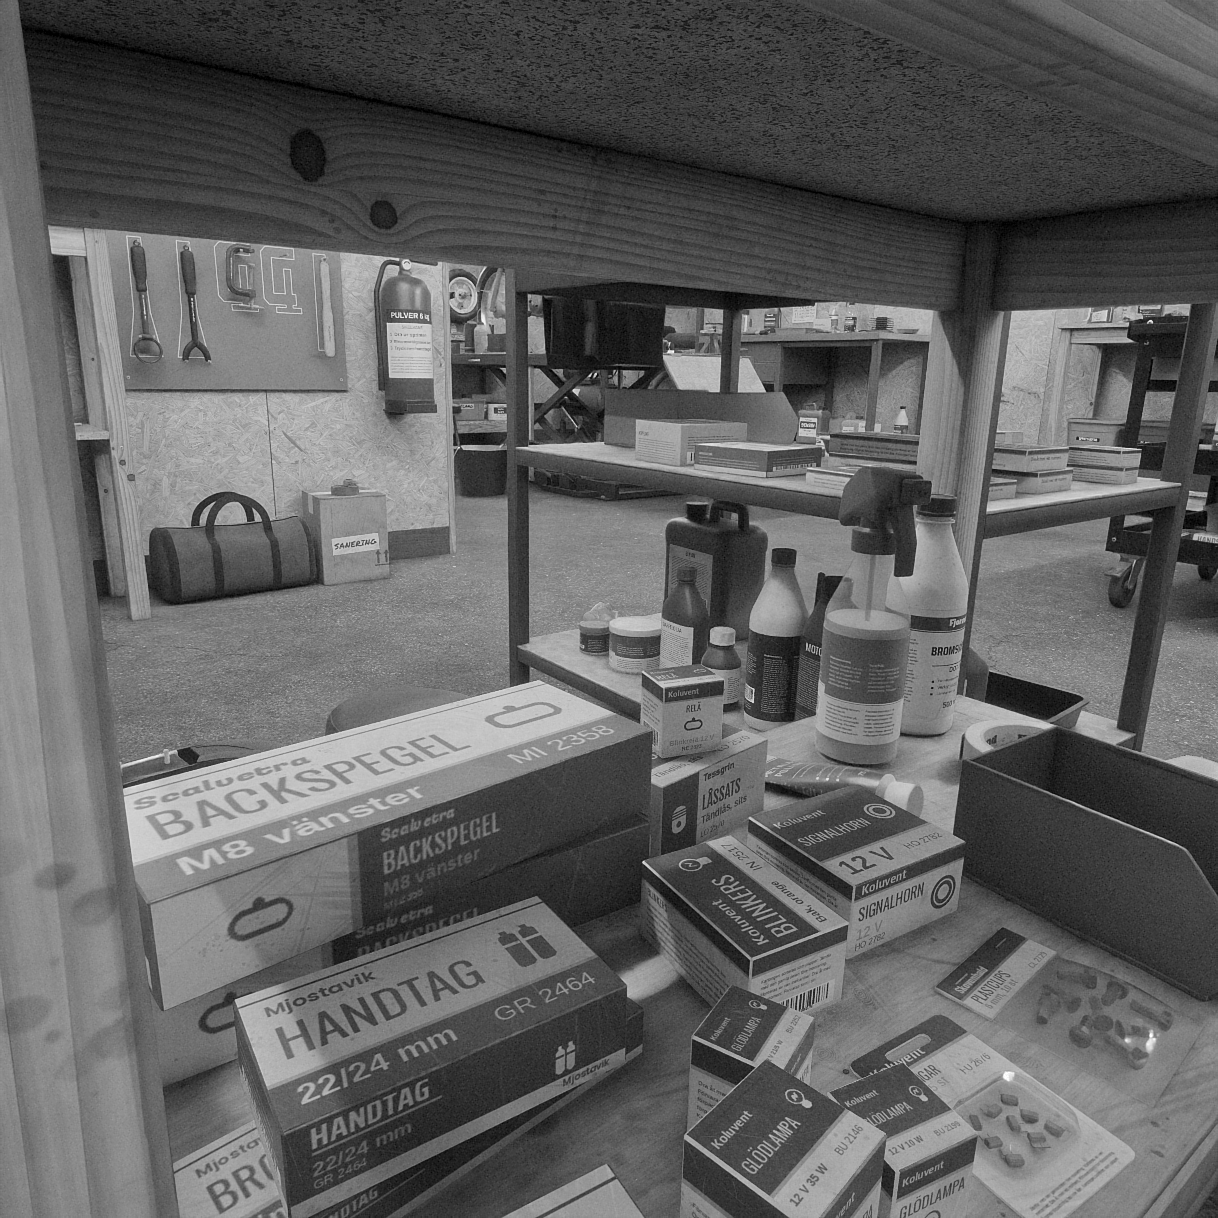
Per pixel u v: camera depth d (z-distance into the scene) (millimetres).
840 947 429
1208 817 526
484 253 490
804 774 648
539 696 562
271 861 370
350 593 2550
